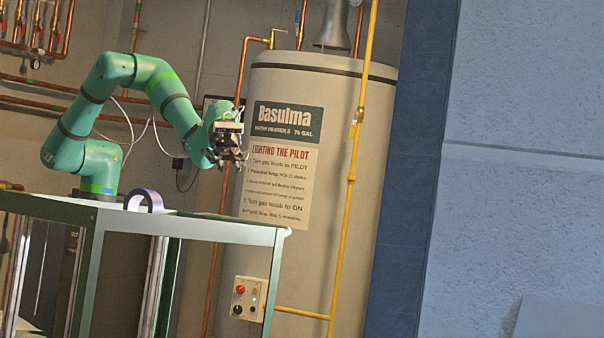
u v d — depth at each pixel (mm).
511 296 1267
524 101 1293
